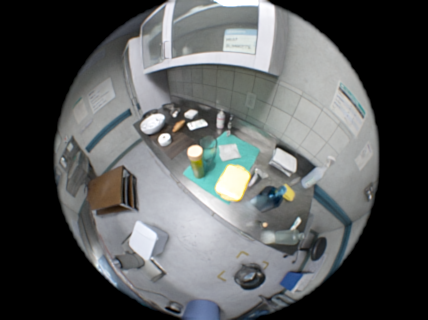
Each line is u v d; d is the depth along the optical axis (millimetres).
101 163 1185
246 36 147
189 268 723
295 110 444
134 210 1036
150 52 371
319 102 299
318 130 392
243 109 690
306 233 569
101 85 518
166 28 167
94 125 778
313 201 675
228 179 483
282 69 333
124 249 594
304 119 431
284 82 379
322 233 681
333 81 141
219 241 1003
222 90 682
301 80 302
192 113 901
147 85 791
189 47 268
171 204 1258
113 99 923
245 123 744
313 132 426
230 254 889
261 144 738
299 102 393
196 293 422
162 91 1008
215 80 649
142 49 362
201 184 527
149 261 627
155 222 1064
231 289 498
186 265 748
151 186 1384
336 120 255
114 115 1112
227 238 1030
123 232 815
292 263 627
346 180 302
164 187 1401
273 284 435
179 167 585
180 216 1172
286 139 604
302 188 516
